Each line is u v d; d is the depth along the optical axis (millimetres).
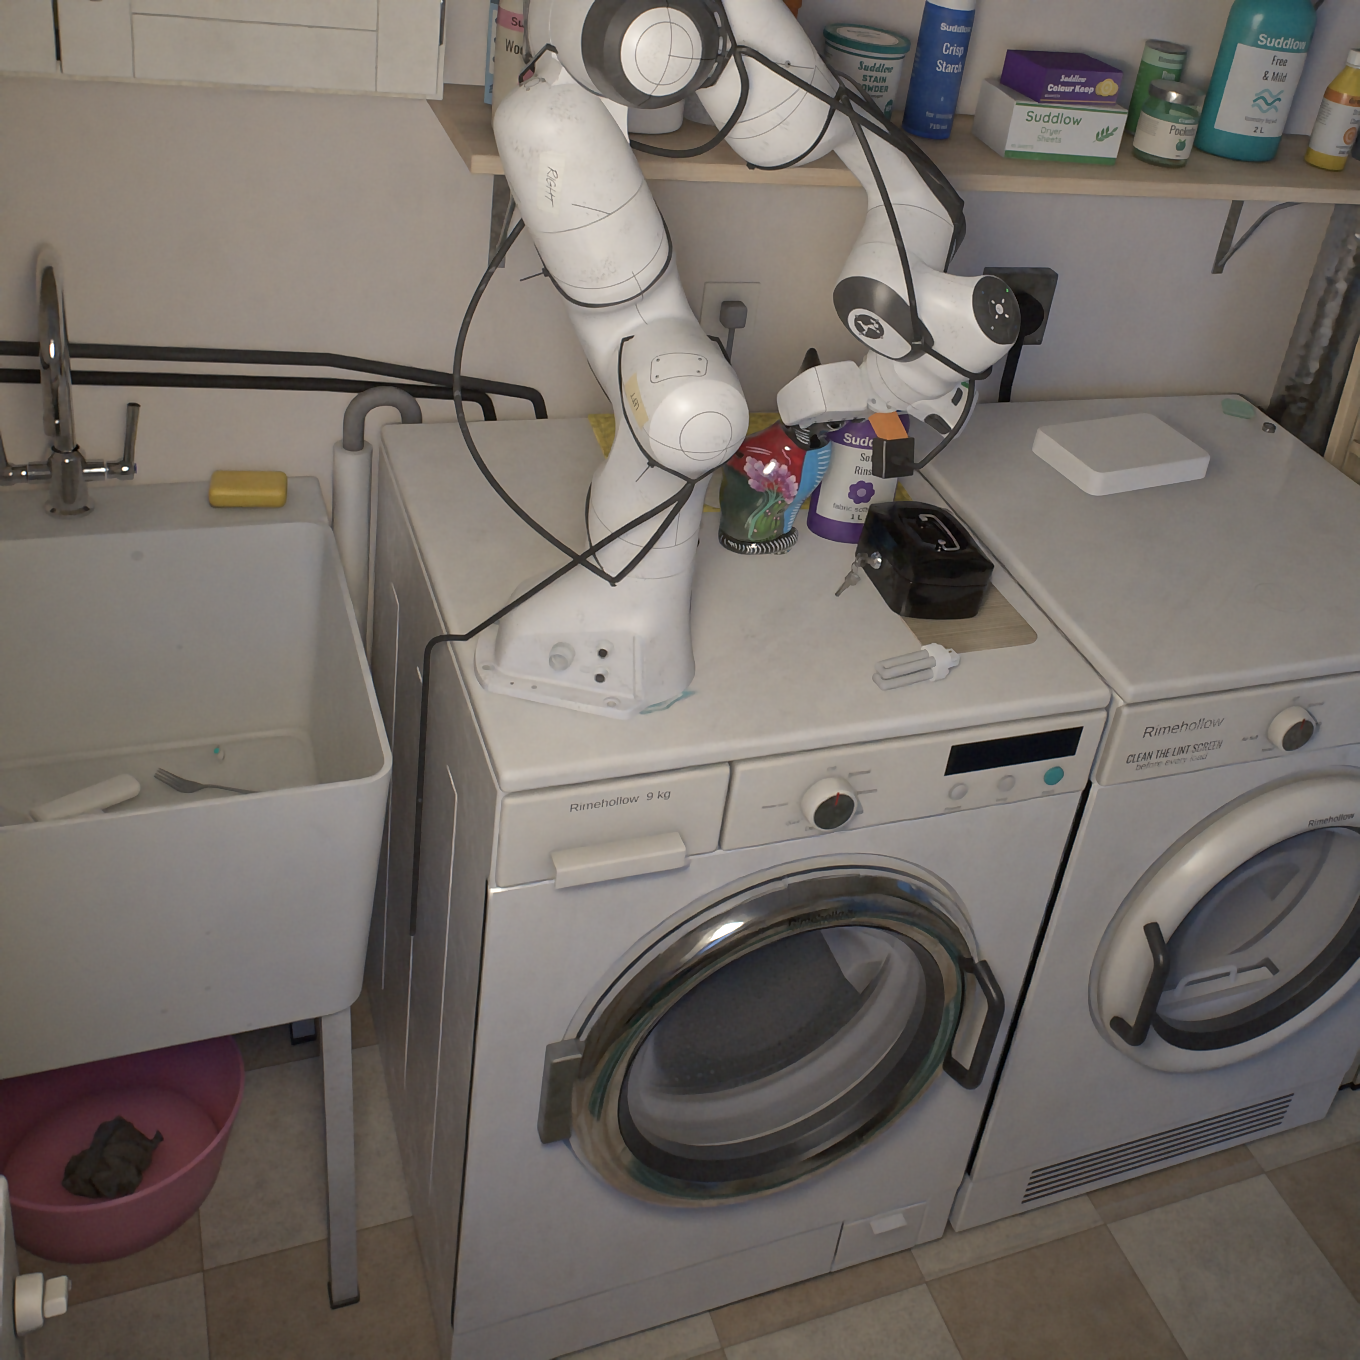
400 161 1864
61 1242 1878
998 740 1651
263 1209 2025
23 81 1654
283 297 1887
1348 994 2270
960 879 1754
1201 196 2056
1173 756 1795
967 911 1791
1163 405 2440
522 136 1226
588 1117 1616
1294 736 1836
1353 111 2198
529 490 1856
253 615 1917
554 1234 1769
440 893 1708
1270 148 2203
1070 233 2337
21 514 1799
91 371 1802
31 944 1446
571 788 1443
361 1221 2035
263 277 1865
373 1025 2313
